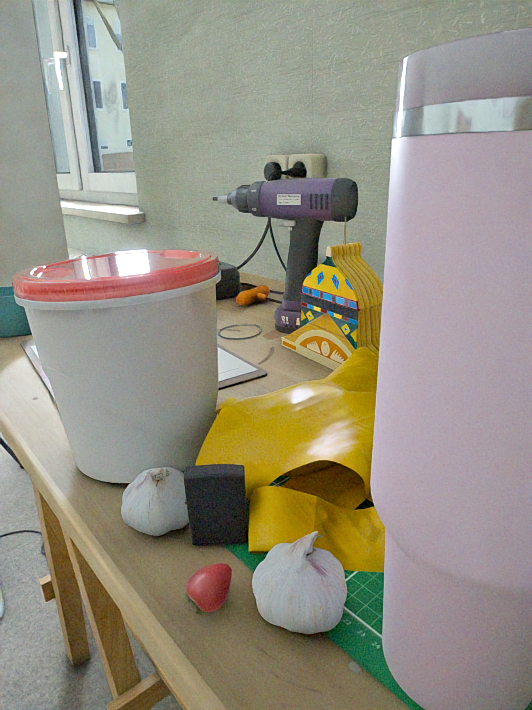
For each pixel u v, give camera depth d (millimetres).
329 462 381
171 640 263
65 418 382
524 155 120
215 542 324
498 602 177
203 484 307
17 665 1058
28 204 1479
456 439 155
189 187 1319
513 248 128
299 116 961
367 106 838
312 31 883
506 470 149
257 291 887
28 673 1041
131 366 345
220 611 280
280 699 232
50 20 1916
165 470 333
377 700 230
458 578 172
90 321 328
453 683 202
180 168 1328
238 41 1034
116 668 720
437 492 166
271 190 666
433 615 194
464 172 131
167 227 1462
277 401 384
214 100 1146
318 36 876
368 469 312
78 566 678
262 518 313
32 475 434
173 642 262
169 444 381
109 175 1850
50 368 358
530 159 119
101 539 337
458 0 677
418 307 155
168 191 1406
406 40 752
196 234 1351
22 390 566
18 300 345
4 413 513
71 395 362
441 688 207
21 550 1391
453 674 200
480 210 130
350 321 557
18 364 641
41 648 1098
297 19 901
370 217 895
